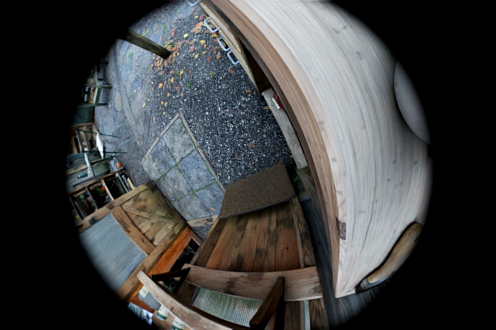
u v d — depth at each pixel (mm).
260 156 922
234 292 229
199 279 309
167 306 107
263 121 821
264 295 195
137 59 736
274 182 759
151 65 764
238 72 710
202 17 497
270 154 904
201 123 925
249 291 221
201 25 543
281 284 195
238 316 253
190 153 1056
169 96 880
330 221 68
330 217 65
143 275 209
